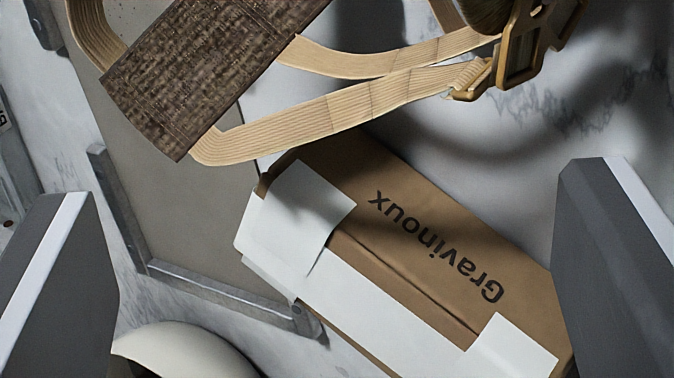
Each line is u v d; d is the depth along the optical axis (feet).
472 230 1.394
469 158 1.368
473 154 1.358
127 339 2.149
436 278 1.322
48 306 0.323
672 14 1.029
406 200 1.391
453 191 1.433
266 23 1.179
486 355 1.278
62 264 0.343
